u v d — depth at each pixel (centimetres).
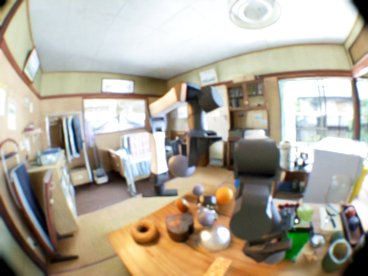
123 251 27.8
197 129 35.3
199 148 33.8
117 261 64.7
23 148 77.9
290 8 65.3
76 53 148.1
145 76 337.5
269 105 206.1
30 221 34.5
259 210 11.7
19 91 65.7
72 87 206.7
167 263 24.6
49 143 158.5
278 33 126.1
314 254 9.9
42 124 163.1
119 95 287.8
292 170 106.8
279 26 108.8
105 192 185.6
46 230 47.5
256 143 18.8
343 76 79.7
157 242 33.2
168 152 289.7
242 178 18.6
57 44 103.7
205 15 118.6
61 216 80.3
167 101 48.0
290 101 179.3
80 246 68.8
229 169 242.4
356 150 26.4
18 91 63.2
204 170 266.2
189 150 32.2
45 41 82.7
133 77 313.9
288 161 114.0
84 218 112.8
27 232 31.2
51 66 147.6
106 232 98.5
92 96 240.9
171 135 402.3
